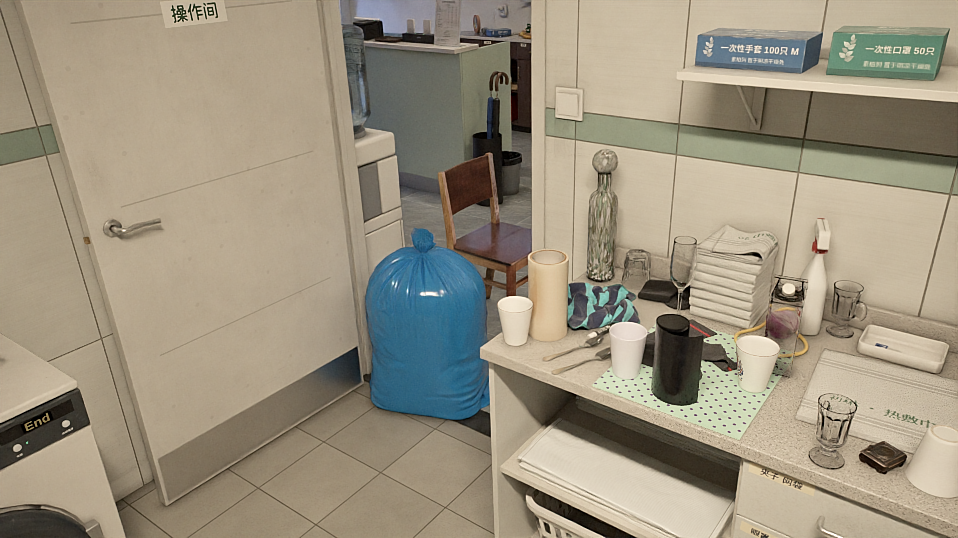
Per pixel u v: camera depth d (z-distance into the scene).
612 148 1.981
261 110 2.374
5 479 1.582
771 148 1.725
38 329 2.162
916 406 1.451
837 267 1.732
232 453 2.626
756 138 1.738
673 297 1.900
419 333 2.706
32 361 1.728
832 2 1.544
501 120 5.294
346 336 2.934
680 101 1.819
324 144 2.609
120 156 2.058
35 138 2.037
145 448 2.542
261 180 2.438
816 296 1.665
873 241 1.664
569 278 2.233
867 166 1.615
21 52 1.964
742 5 1.652
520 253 3.178
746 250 1.688
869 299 1.715
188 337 2.369
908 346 1.653
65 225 2.153
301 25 2.415
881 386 1.514
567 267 1.674
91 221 2.040
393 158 3.171
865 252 1.683
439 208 5.028
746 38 1.489
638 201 1.990
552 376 1.600
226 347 2.493
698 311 1.804
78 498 1.725
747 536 1.454
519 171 5.199
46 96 1.895
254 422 2.670
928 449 1.231
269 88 2.377
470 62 4.855
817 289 1.658
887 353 1.596
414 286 2.683
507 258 3.134
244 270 2.473
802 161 1.693
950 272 1.593
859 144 1.609
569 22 1.925
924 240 1.601
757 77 1.437
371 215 3.142
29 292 2.118
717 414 1.447
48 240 2.125
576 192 2.103
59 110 1.910
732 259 1.705
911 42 1.334
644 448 1.941
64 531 1.667
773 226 1.789
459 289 2.701
